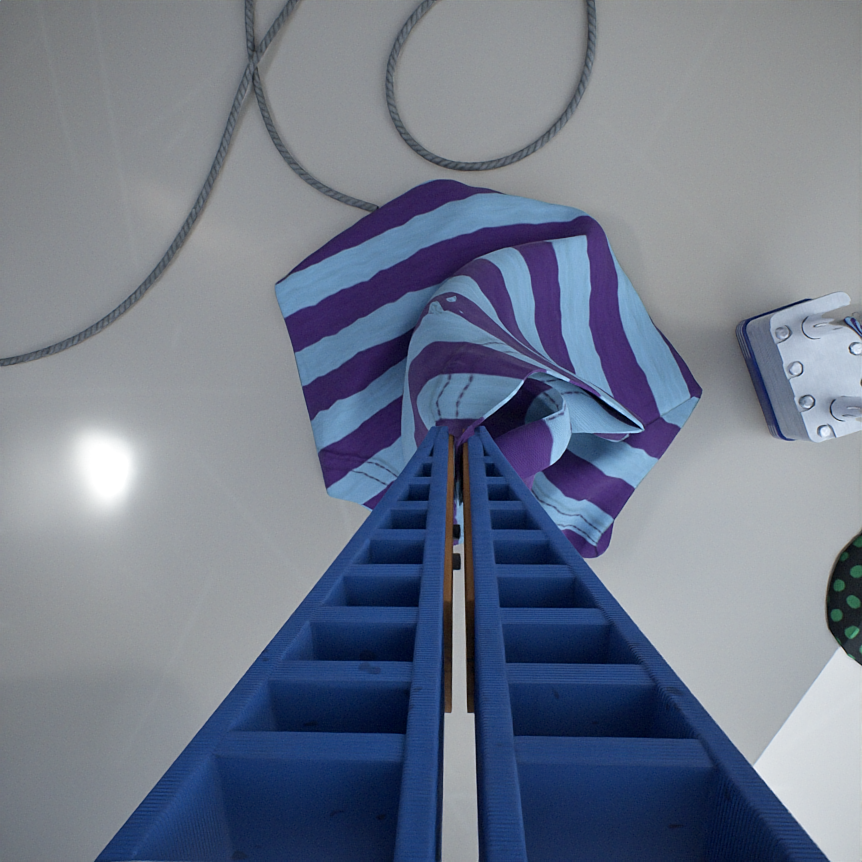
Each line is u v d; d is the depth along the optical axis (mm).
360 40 311
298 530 327
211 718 67
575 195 301
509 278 243
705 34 291
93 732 348
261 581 331
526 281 250
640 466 293
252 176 321
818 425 255
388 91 307
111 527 341
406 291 287
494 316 224
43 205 337
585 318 276
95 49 329
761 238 292
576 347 274
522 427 165
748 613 301
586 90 299
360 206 312
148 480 337
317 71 314
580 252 265
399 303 289
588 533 300
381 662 75
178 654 339
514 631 82
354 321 304
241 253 324
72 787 351
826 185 287
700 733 64
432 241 284
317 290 311
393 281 293
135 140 328
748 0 288
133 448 337
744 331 282
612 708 72
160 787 59
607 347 281
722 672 303
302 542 327
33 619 349
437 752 63
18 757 355
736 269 294
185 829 59
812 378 254
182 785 59
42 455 344
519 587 92
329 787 63
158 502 336
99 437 339
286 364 324
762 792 57
